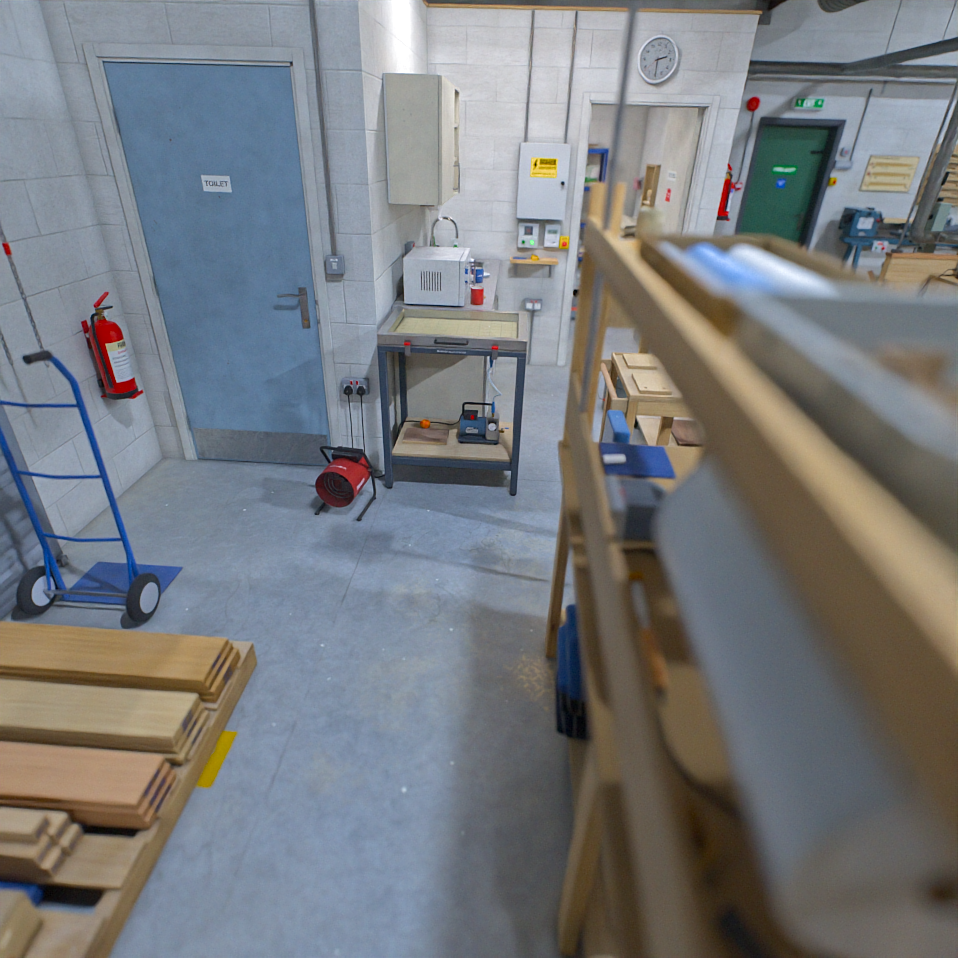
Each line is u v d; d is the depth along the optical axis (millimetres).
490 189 4680
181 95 2682
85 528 2989
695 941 520
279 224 2931
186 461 3623
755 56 6624
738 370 519
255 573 2720
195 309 3174
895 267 5241
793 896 469
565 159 4427
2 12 2369
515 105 4388
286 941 1484
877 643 292
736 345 604
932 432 305
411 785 1851
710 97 4275
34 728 1748
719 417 525
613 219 1582
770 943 742
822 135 7099
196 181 2858
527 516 3196
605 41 4163
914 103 6743
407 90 2985
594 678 1102
